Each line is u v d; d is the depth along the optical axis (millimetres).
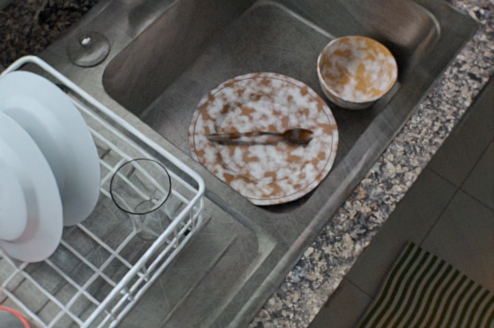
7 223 684
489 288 1667
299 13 1153
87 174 679
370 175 821
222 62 1110
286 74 1098
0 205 678
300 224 787
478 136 1882
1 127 650
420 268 1684
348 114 1061
